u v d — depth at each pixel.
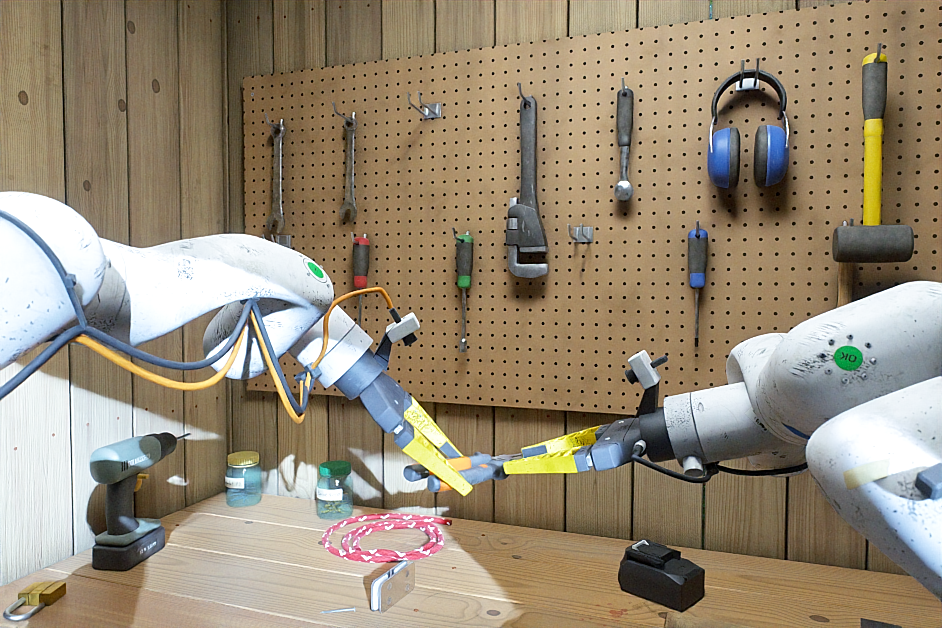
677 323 1.192
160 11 1.353
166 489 1.386
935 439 0.365
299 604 0.999
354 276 1.371
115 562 1.110
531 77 1.264
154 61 1.340
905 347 0.460
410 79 1.348
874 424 0.380
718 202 1.161
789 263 1.127
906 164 1.065
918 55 1.055
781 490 1.166
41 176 1.118
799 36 1.110
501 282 1.299
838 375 0.468
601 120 1.223
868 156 1.018
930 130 1.053
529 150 1.239
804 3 1.126
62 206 0.414
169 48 1.377
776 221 1.132
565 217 1.252
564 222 1.253
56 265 0.390
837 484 0.375
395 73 1.358
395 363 1.382
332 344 0.716
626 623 0.944
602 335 1.237
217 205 1.518
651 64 1.190
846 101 1.090
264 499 1.483
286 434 1.506
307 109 1.430
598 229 1.232
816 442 0.400
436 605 0.996
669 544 1.233
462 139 1.315
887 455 0.352
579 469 0.688
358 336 0.735
